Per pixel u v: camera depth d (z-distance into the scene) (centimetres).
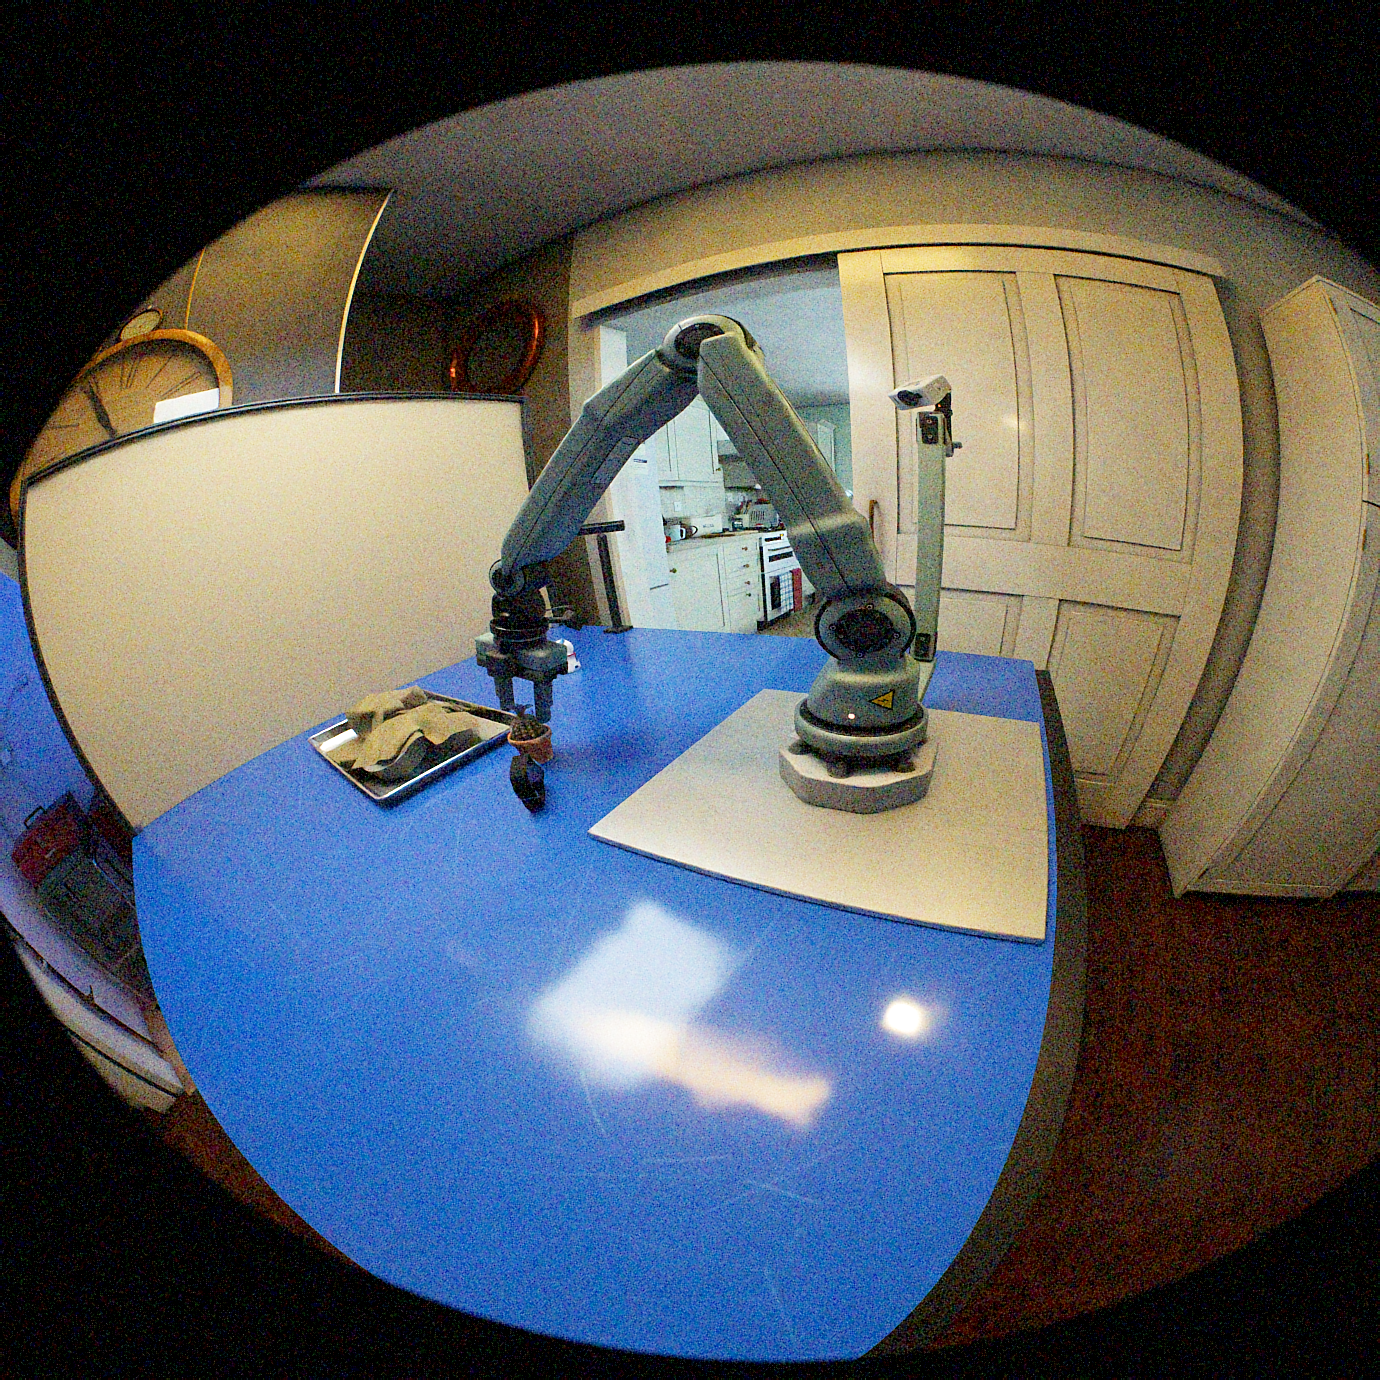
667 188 53.6
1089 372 67.6
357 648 81.4
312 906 31.6
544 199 45.8
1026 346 69.7
